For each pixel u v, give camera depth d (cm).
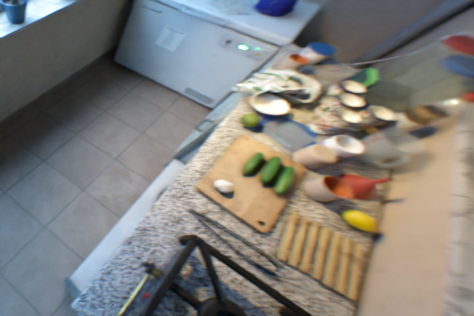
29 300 129.6
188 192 83.6
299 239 74.5
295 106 107.9
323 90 113.6
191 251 65.3
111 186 167.6
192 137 157.4
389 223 77.4
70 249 144.4
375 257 73.0
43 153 181.5
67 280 122.8
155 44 196.5
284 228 77.3
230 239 75.1
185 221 77.9
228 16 152.0
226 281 68.6
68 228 151.1
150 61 211.3
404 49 151.8
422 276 61.0
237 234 74.5
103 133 193.2
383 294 64.5
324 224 78.3
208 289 67.4
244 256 71.8
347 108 95.6
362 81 107.9
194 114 206.8
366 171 89.9
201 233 75.9
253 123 96.3
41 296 130.7
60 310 127.4
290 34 142.1
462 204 63.2
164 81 216.8
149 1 175.1
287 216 79.6
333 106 98.2
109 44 233.9
